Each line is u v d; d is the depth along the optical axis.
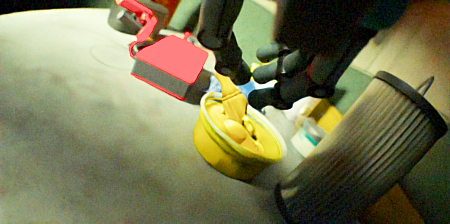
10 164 0.097
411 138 0.137
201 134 0.217
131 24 0.346
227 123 0.230
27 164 0.106
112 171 0.147
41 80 0.168
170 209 0.150
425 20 0.342
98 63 0.253
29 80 0.157
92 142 0.156
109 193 0.131
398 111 0.144
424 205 0.214
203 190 0.185
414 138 0.138
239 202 0.196
